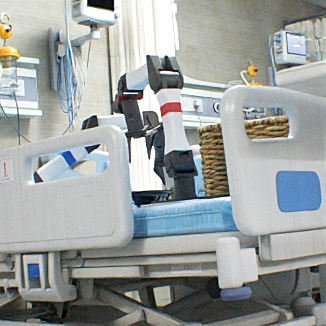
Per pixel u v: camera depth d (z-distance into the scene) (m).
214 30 5.373
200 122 4.972
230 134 1.808
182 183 2.231
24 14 4.142
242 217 1.799
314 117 2.077
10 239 2.336
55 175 2.654
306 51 5.497
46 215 2.212
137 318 2.322
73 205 2.129
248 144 1.838
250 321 2.379
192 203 1.952
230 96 1.821
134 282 2.604
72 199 2.132
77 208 2.117
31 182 2.306
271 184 1.888
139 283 2.615
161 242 1.994
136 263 2.090
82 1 3.911
